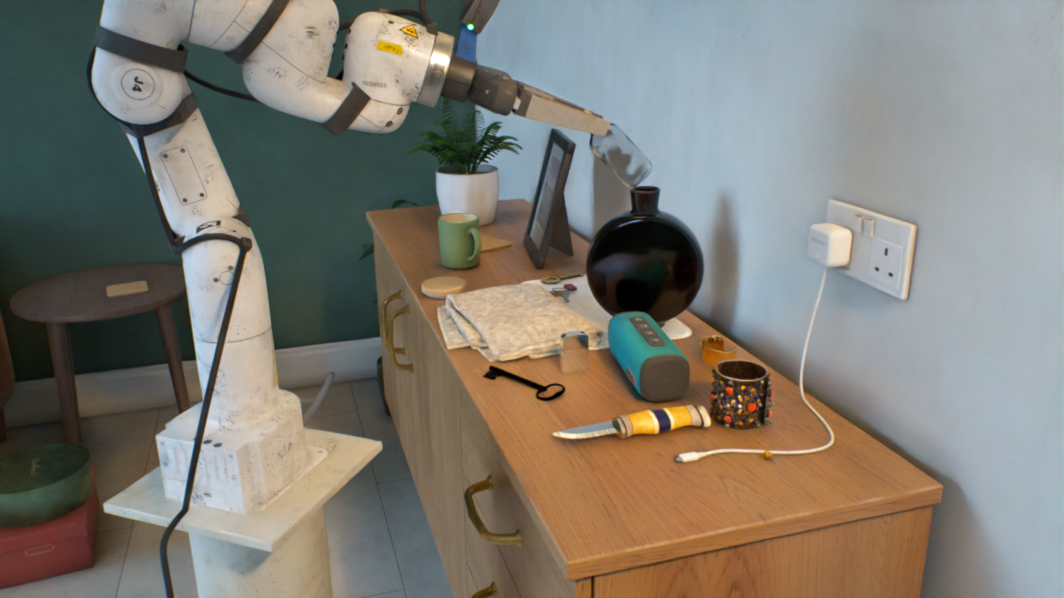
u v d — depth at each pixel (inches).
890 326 38.19
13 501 73.38
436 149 75.59
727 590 33.69
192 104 36.03
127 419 104.09
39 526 74.38
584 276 62.18
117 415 105.18
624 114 63.66
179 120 34.45
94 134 96.47
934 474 36.60
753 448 38.01
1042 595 31.97
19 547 73.33
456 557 56.53
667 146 57.40
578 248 69.82
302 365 111.10
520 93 34.58
